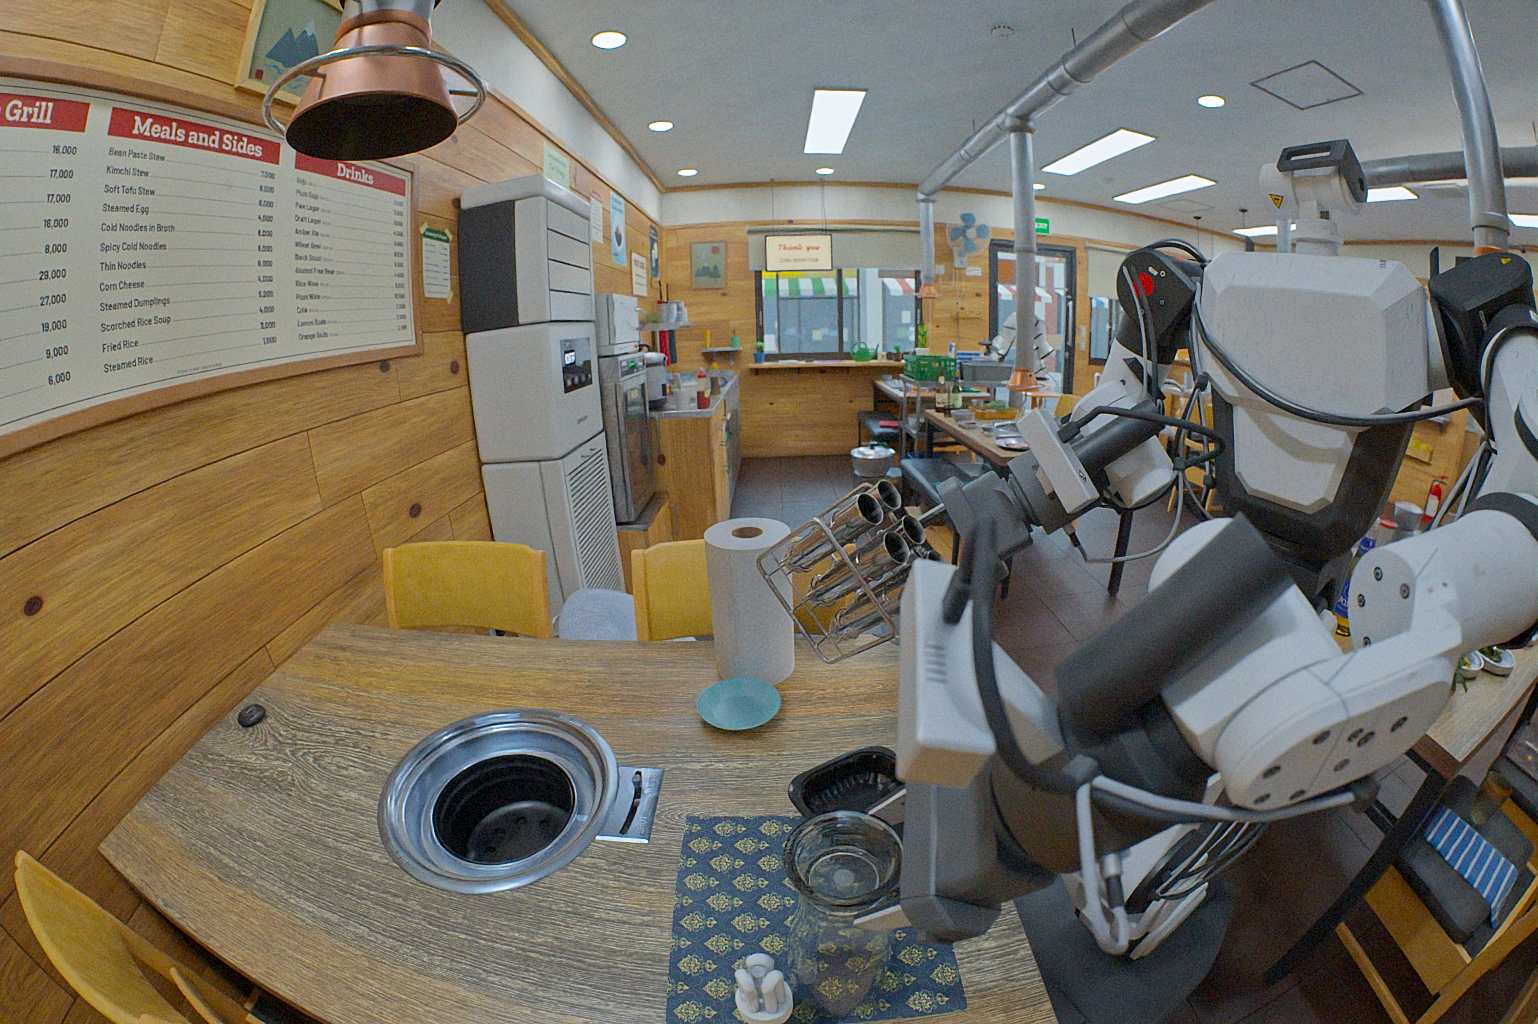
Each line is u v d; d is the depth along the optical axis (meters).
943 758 0.148
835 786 0.584
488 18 1.274
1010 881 0.198
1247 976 0.588
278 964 0.228
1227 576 0.143
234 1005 0.246
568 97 2.137
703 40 1.874
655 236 4.299
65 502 0.274
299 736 0.557
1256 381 0.395
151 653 0.415
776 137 3.284
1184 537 0.210
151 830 0.274
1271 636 0.143
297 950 0.255
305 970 0.239
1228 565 0.144
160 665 0.429
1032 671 1.880
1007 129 2.243
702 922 0.410
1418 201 1.805
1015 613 2.302
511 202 1.388
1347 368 0.315
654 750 0.652
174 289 0.454
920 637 0.182
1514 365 0.144
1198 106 1.955
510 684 0.768
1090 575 2.597
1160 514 3.393
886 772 0.593
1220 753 0.143
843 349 5.013
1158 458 0.458
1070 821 0.179
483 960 0.328
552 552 1.726
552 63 1.804
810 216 4.611
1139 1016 0.526
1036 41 1.740
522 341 1.518
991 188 4.472
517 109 1.634
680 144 3.298
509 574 1.008
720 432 3.012
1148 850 0.476
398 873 0.398
